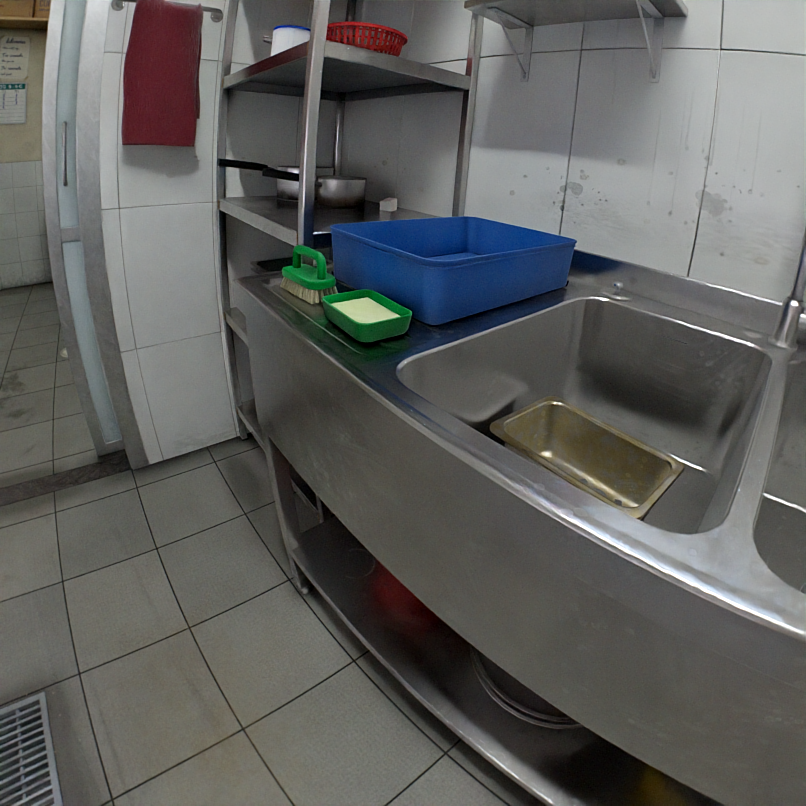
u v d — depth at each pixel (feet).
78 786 0.891
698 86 2.326
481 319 2.116
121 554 2.639
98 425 3.607
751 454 1.118
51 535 2.461
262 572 2.993
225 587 2.731
